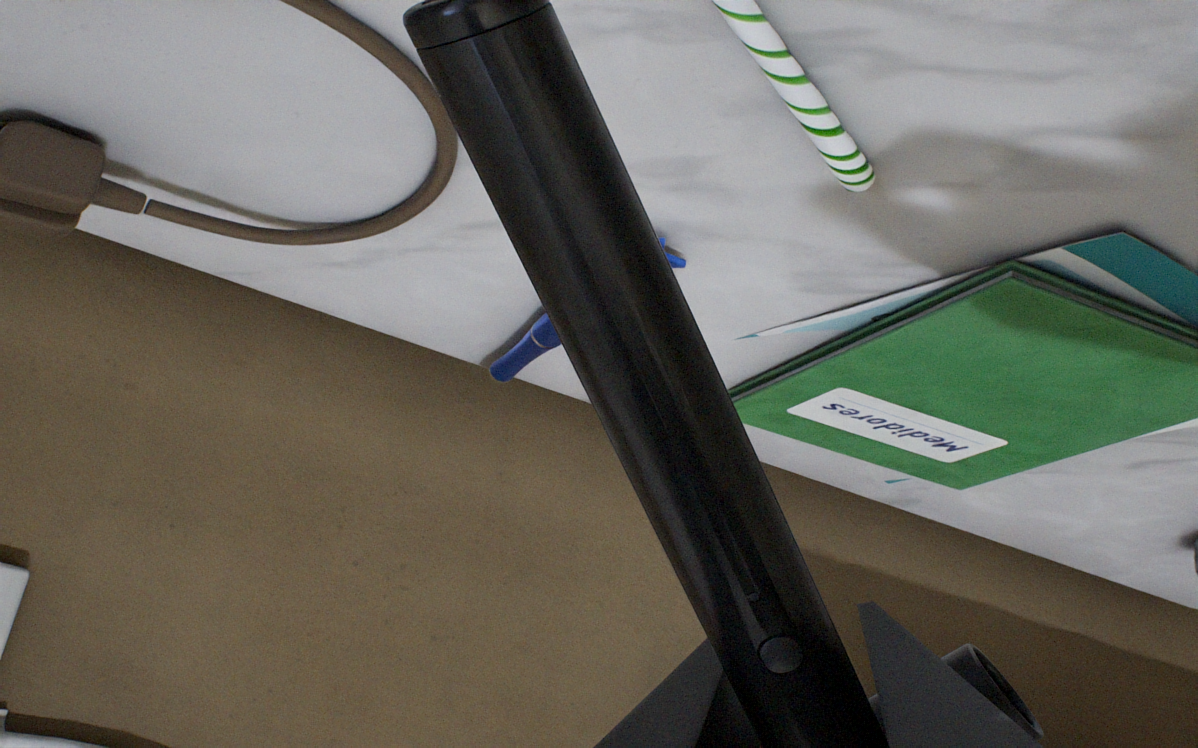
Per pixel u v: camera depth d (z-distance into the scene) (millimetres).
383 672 596
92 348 576
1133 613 831
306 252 565
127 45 455
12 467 547
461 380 656
